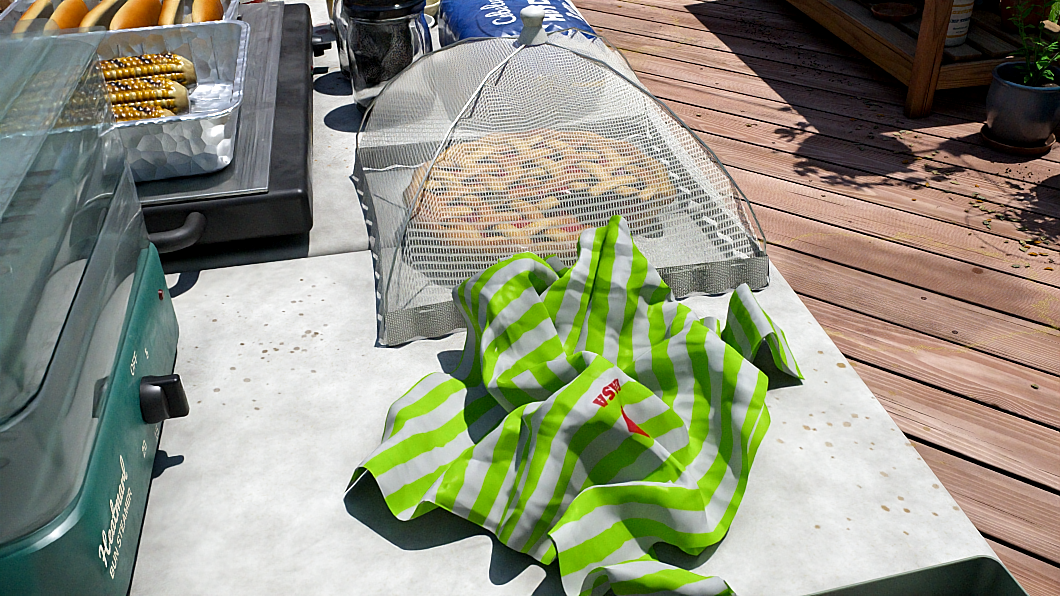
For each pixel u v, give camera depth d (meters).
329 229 0.842
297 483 0.582
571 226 0.765
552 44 0.742
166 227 0.777
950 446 1.663
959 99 2.924
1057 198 2.388
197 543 0.544
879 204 2.395
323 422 0.628
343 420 0.629
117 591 0.486
